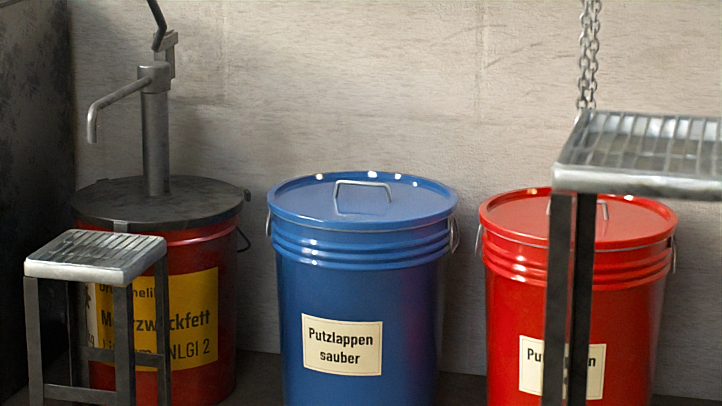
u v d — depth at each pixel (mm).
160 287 2611
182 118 2957
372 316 2594
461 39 2777
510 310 2548
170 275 2666
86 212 2668
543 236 2466
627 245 2453
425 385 2697
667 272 2559
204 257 2689
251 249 2995
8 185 2740
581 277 1894
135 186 2811
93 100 2994
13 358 2813
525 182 2819
